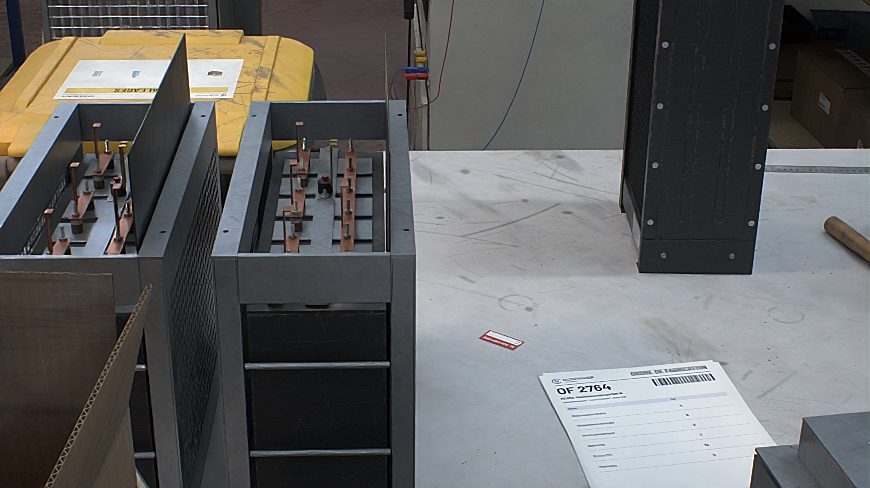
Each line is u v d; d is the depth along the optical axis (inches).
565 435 55.29
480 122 113.29
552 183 80.49
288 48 88.79
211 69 83.89
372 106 57.64
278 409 46.29
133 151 43.35
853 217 76.24
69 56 86.28
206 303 54.07
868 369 60.46
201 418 52.20
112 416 32.04
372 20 238.53
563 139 114.26
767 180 81.28
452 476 52.54
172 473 46.77
